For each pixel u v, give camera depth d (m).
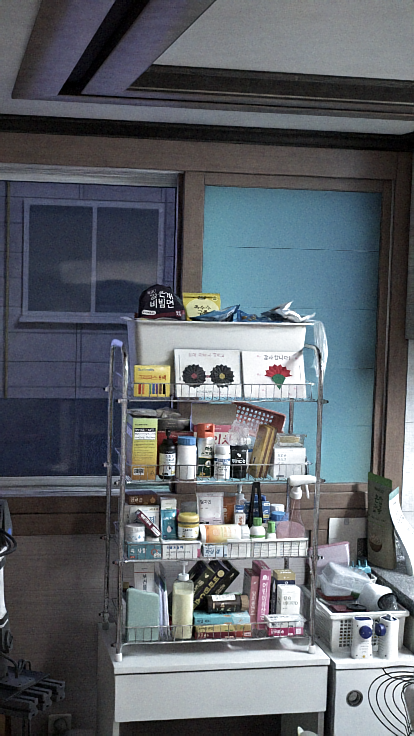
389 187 3.889
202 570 3.427
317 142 3.804
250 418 3.577
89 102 3.144
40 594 3.769
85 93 2.975
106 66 2.548
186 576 3.333
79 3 1.925
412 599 3.475
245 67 2.896
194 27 2.418
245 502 3.454
